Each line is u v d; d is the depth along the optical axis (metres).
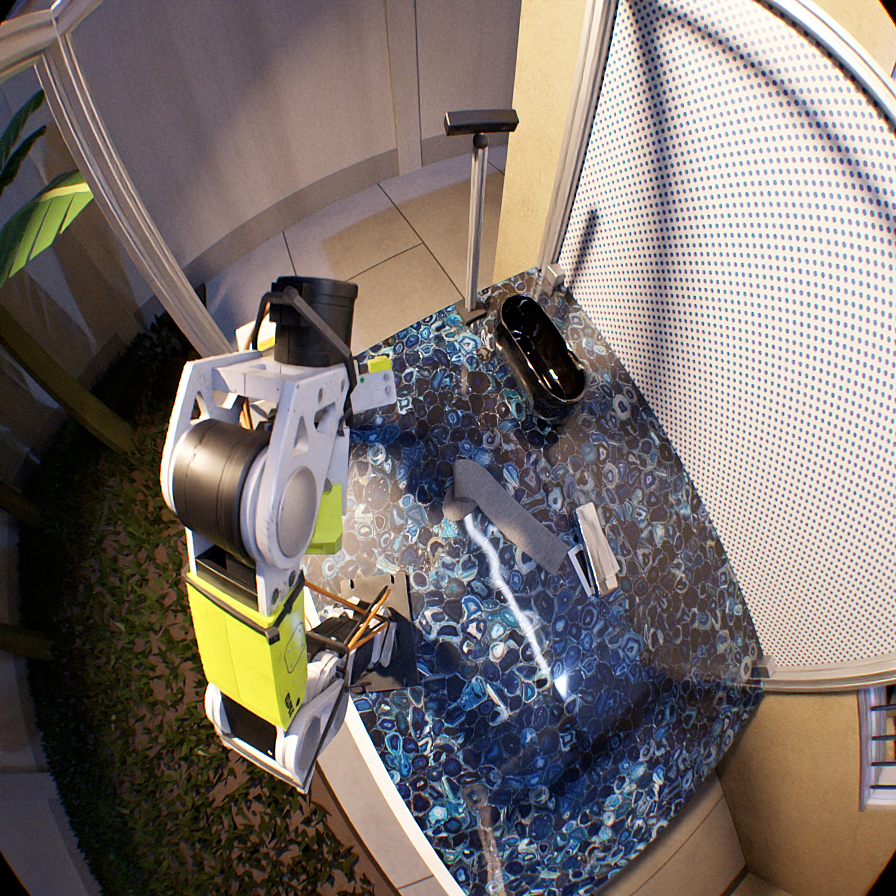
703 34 0.193
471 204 0.554
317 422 0.180
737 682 0.463
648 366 0.667
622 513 0.621
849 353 0.202
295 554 0.141
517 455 0.667
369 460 0.664
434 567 0.592
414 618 0.559
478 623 0.556
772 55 0.118
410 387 0.722
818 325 0.248
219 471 0.120
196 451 0.123
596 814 0.402
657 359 0.632
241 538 0.120
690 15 0.188
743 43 0.147
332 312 0.183
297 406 0.131
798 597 0.367
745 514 0.499
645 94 0.356
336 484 0.200
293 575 0.163
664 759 0.428
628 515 0.619
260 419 0.275
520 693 0.509
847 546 0.242
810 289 0.244
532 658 0.531
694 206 0.393
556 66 0.570
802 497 0.346
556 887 0.338
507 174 0.983
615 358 0.755
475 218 0.568
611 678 0.507
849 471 0.234
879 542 0.166
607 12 0.295
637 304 0.627
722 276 0.401
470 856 0.384
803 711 0.393
